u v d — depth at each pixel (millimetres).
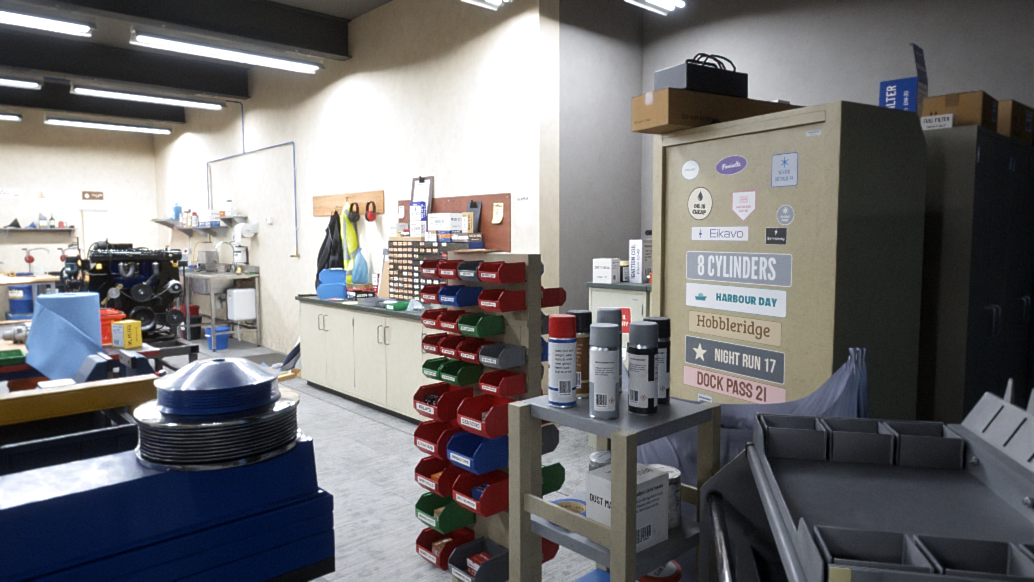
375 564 2837
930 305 2824
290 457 887
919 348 2864
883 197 2471
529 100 4605
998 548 800
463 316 2285
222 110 8882
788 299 2552
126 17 5113
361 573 2762
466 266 2282
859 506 1044
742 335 2749
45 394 1018
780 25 4442
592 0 4842
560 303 2303
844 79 4164
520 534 1568
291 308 7646
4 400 985
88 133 10674
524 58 4618
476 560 2313
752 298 2697
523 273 2177
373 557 2898
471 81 5052
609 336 1416
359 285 6094
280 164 7642
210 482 818
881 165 2452
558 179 4708
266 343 8239
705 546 1418
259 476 857
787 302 2556
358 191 6384
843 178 2343
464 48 5091
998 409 1204
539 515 1532
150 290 5721
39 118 10234
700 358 2956
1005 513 1016
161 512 778
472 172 5105
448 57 5242
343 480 3802
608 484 1433
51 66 6861
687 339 3020
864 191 2410
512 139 4754
